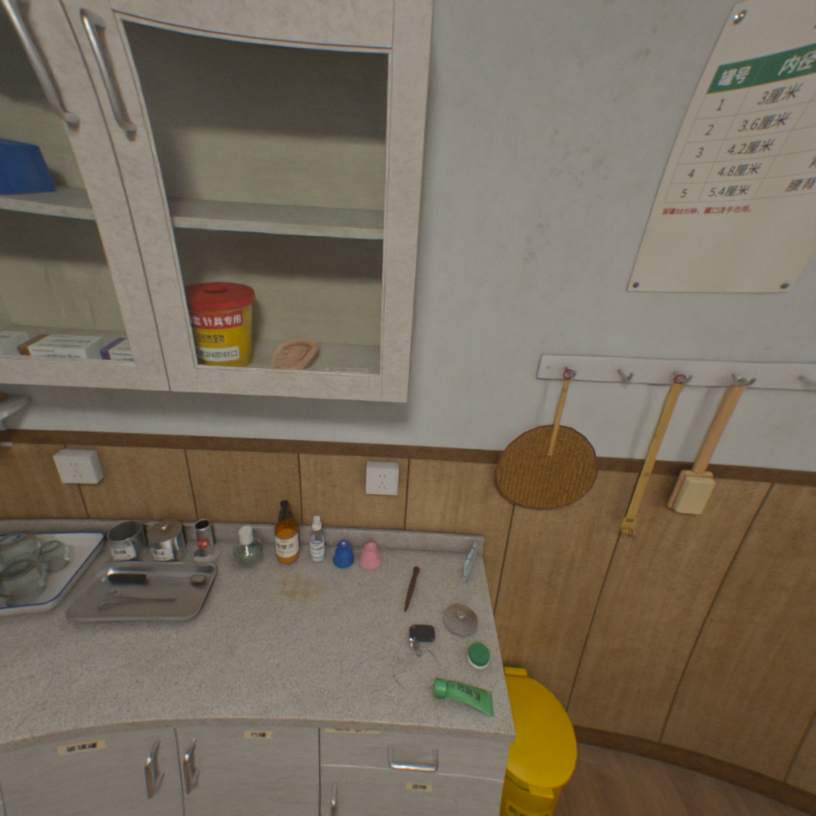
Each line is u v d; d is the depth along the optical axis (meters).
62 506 1.390
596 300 1.064
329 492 1.342
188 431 1.265
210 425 1.254
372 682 1.078
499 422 1.219
